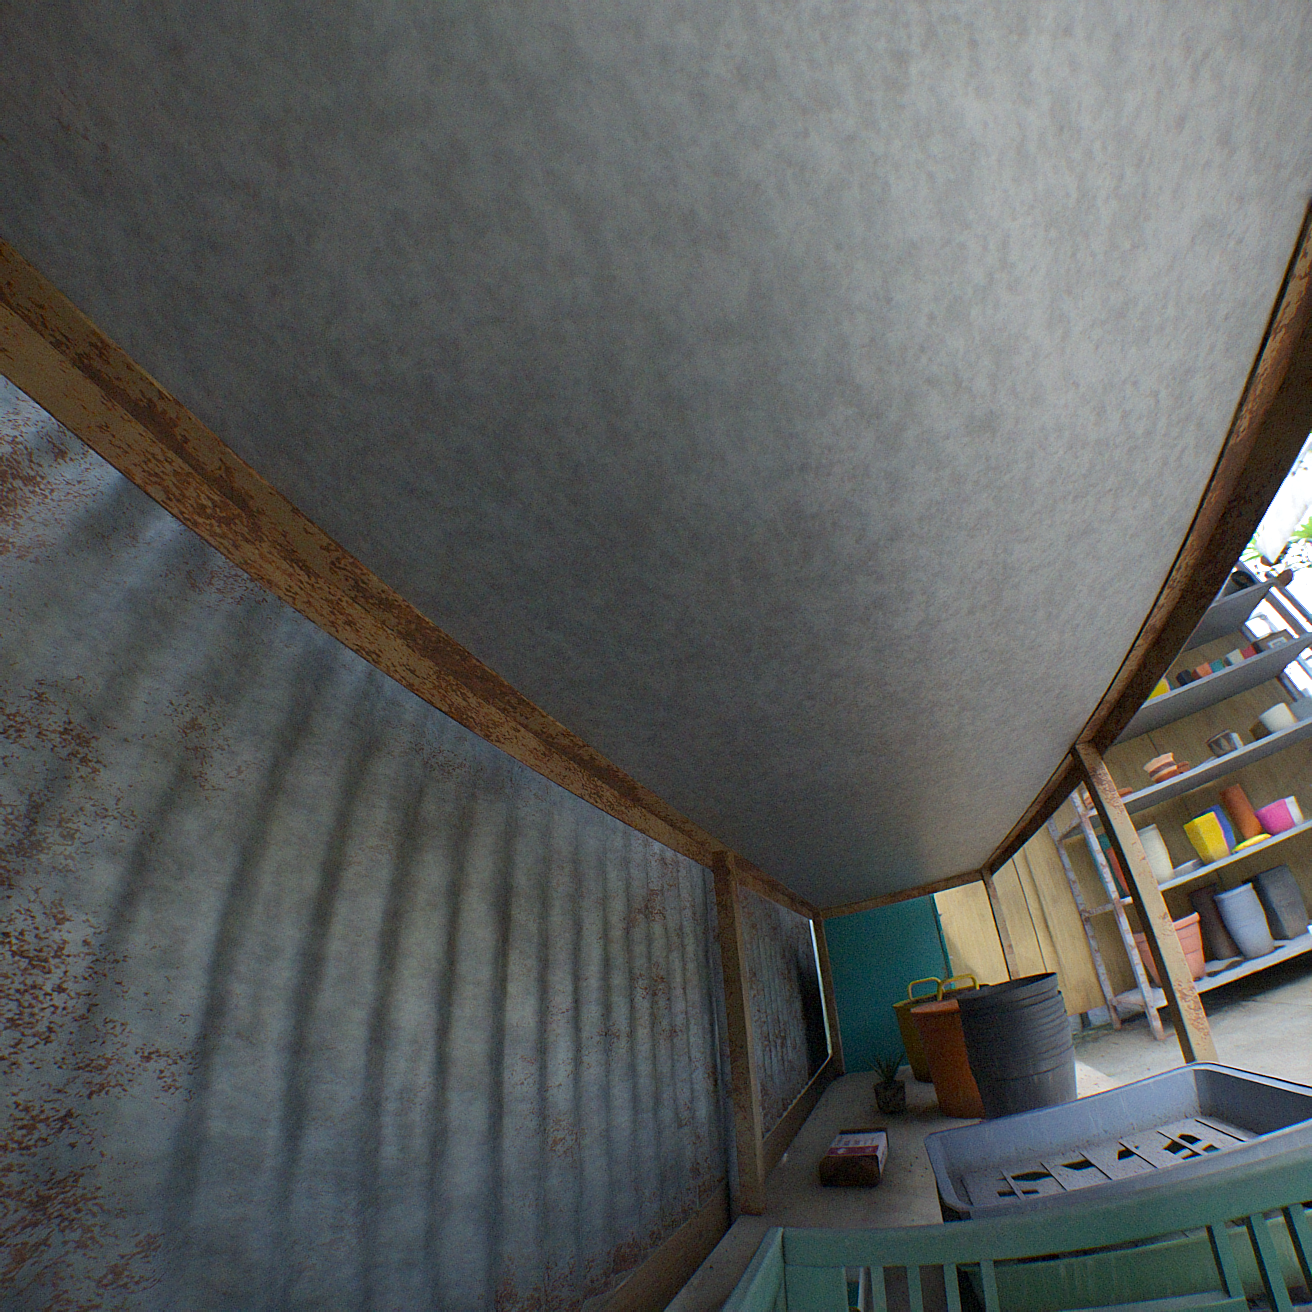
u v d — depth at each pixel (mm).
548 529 287
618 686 426
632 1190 478
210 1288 122
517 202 141
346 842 376
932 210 136
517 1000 483
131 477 173
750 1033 659
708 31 89
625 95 109
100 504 221
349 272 152
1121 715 493
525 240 154
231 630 316
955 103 98
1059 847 1771
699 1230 545
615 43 93
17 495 170
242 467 218
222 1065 206
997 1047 520
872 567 319
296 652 374
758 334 193
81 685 198
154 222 107
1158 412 192
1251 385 156
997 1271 174
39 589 180
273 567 259
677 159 130
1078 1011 1410
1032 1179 284
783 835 818
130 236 107
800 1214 453
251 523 248
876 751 562
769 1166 873
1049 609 353
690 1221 538
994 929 1819
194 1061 188
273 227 127
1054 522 275
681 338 196
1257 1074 189
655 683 425
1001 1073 495
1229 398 170
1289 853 1112
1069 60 74
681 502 276
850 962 1594
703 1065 787
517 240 154
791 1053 1326
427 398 210
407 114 105
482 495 263
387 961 361
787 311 183
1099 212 117
